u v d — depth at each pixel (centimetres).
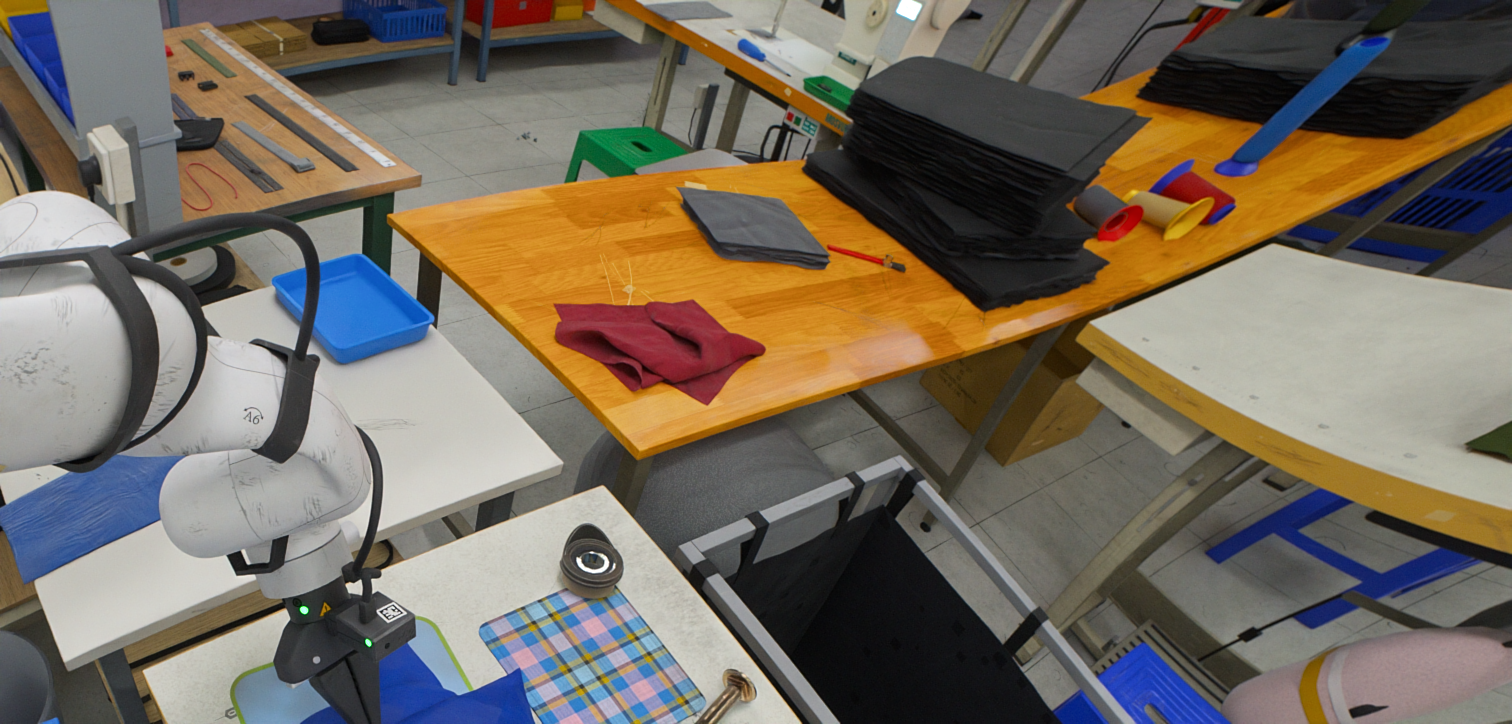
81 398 33.0
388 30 308.0
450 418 110.0
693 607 97.6
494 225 135.2
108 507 100.3
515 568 98.7
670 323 123.1
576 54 369.6
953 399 235.9
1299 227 311.4
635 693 91.4
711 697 92.1
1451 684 129.4
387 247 151.0
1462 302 143.2
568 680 91.7
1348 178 167.5
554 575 98.6
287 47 301.0
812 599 138.5
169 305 34.0
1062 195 136.1
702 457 170.6
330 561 70.3
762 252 134.9
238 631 93.0
